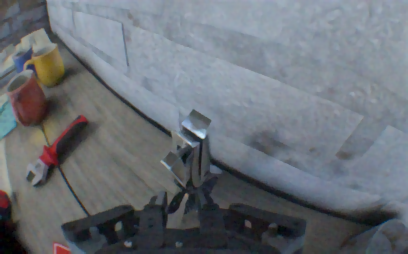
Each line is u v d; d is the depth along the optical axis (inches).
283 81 5.23
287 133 5.96
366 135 4.28
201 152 3.59
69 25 14.85
